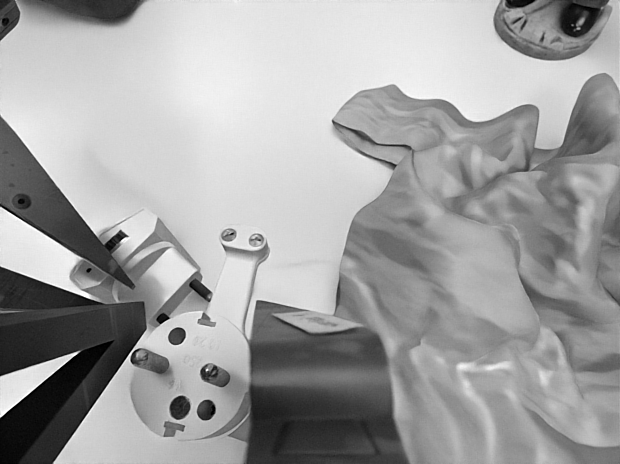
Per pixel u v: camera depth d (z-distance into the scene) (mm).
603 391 174
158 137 262
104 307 107
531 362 187
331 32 302
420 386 171
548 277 179
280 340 57
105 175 250
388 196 190
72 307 104
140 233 159
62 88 283
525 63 285
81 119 270
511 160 207
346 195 240
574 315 198
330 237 228
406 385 179
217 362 118
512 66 284
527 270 188
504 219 202
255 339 57
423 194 177
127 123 268
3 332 73
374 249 188
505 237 171
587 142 197
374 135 251
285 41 299
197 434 109
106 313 106
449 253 168
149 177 248
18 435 83
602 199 167
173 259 166
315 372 52
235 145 258
